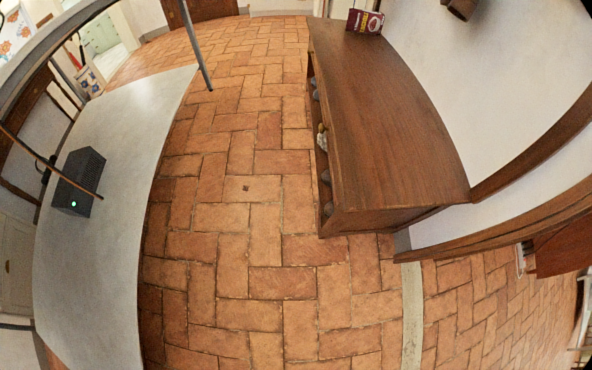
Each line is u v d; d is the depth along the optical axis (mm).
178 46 1561
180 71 921
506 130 221
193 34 746
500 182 239
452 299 616
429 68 439
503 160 240
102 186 610
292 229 781
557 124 84
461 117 356
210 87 1109
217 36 1576
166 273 688
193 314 624
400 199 333
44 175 676
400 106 439
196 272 700
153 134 714
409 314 614
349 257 733
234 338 592
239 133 984
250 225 787
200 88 1168
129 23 1386
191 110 1075
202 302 649
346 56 537
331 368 537
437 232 477
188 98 1128
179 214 801
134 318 410
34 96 403
